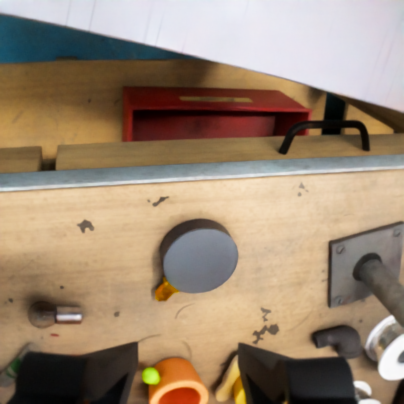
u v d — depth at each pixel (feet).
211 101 3.214
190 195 1.289
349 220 1.458
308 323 1.610
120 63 3.336
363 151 1.706
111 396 0.576
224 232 1.292
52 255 1.267
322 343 1.594
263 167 1.359
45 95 3.302
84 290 1.338
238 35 1.026
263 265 1.451
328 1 1.038
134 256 1.329
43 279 1.291
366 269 1.485
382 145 1.778
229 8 0.996
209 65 3.496
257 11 1.013
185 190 1.279
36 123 3.369
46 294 1.314
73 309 1.318
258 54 1.055
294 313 1.572
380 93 1.171
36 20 0.915
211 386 1.632
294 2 1.022
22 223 1.207
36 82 3.248
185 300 1.437
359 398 1.767
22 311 1.319
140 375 1.530
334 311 1.616
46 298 1.319
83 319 1.380
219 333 1.529
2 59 3.662
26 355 0.451
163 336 1.479
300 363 0.451
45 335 1.373
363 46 1.105
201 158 1.563
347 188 1.404
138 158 1.537
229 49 1.035
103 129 3.511
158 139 3.634
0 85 3.193
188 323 1.480
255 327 1.556
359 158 1.464
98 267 1.316
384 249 1.522
